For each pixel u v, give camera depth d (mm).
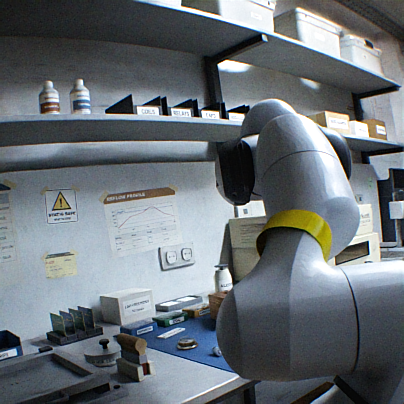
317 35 1687
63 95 1333
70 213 1295
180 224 1562
